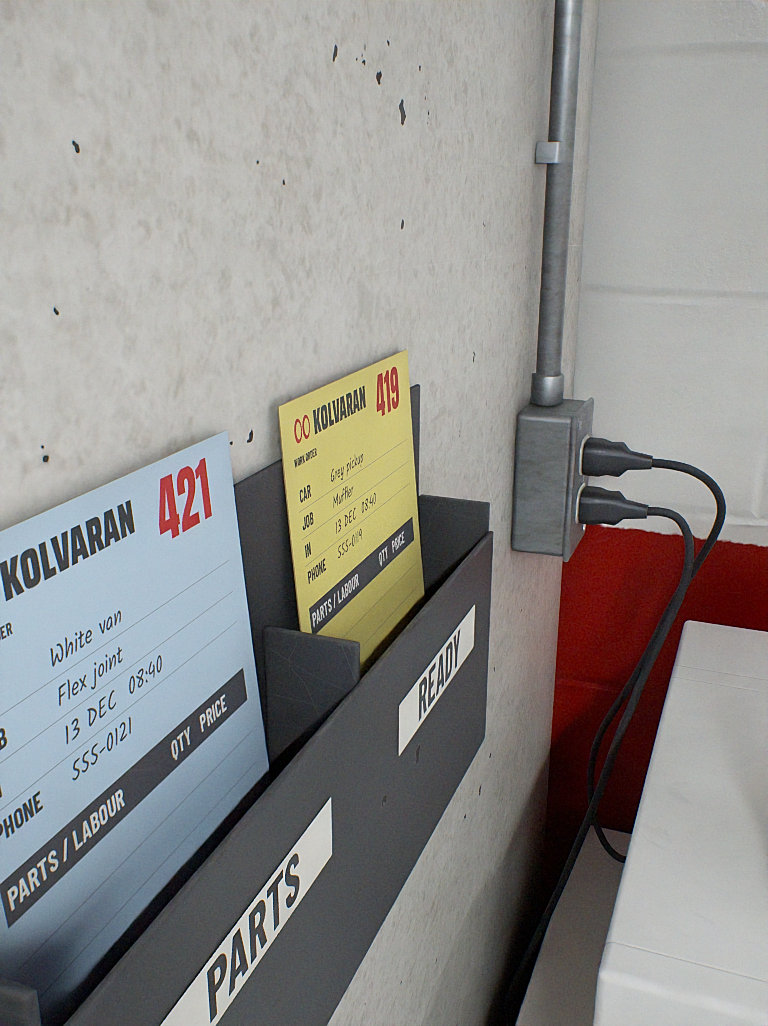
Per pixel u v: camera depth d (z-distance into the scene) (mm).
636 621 1008
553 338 744
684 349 914
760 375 897
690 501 953
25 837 255
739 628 895
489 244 627
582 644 1037
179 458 313
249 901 299
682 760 693
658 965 513
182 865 323
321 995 366
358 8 406
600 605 1017
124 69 272
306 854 335
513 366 723
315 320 403
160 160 292
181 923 261
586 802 1091
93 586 276
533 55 672
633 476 965
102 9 260
